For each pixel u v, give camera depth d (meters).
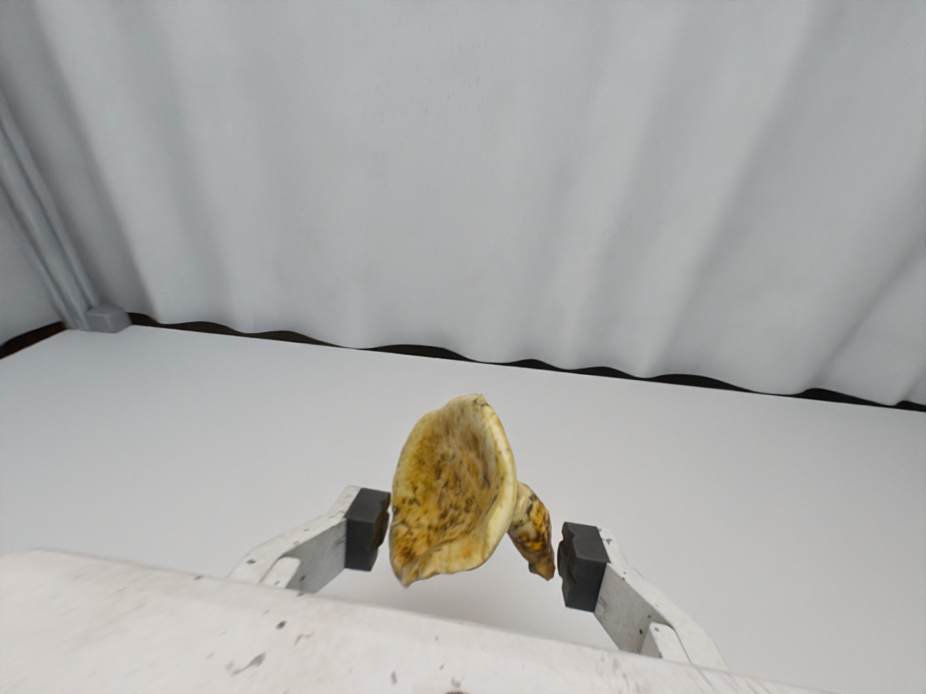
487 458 0.096
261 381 0.410
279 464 0.316
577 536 0.106
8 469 0.285
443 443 0.122
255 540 0.258
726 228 0.408
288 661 0.057
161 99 0.366
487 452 0.095
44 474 0.285
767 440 0.421
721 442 0.408
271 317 0.498
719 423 0.439
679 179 0.392
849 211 0.395
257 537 0.260
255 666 0.056
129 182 0.405
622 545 0.286
